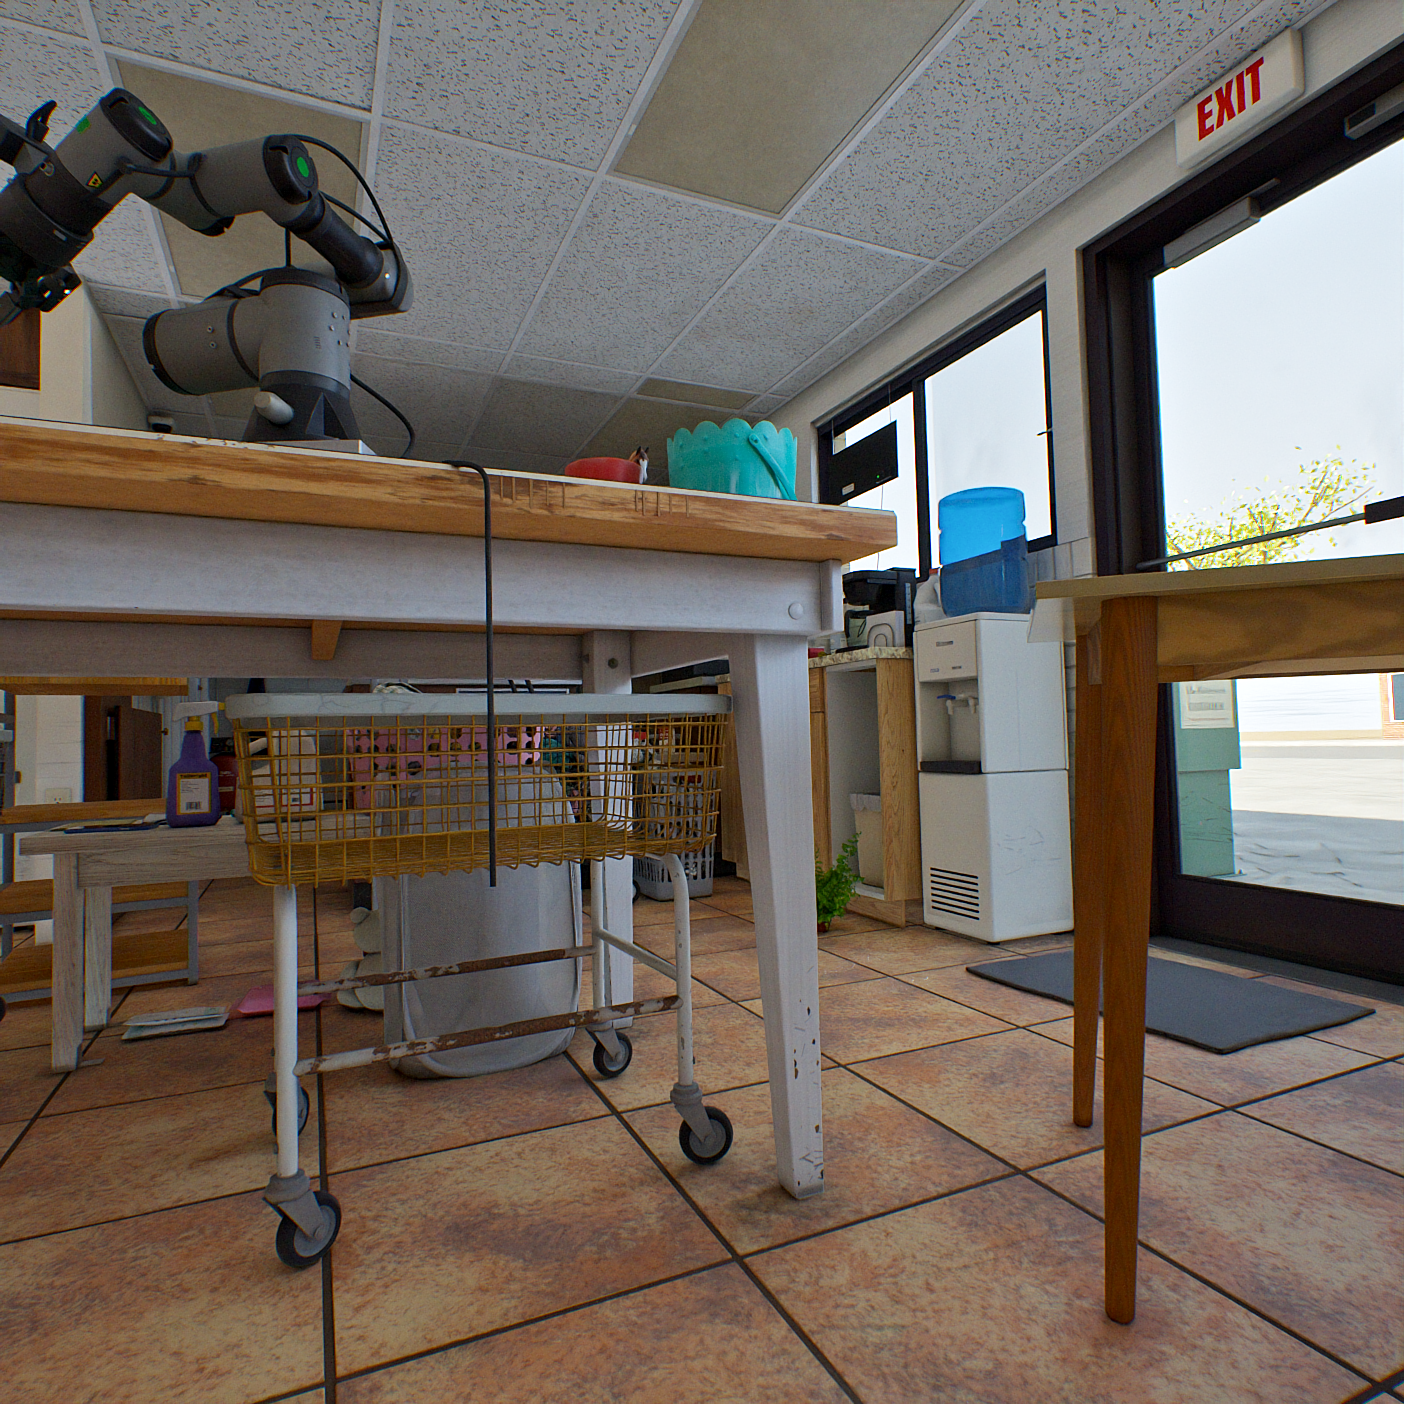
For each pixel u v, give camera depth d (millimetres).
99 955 1924
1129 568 2565
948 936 2613
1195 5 1960
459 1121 1409
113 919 3112
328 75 2108
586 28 1980
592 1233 1078
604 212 2671
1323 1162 1208
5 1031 1929
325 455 810
